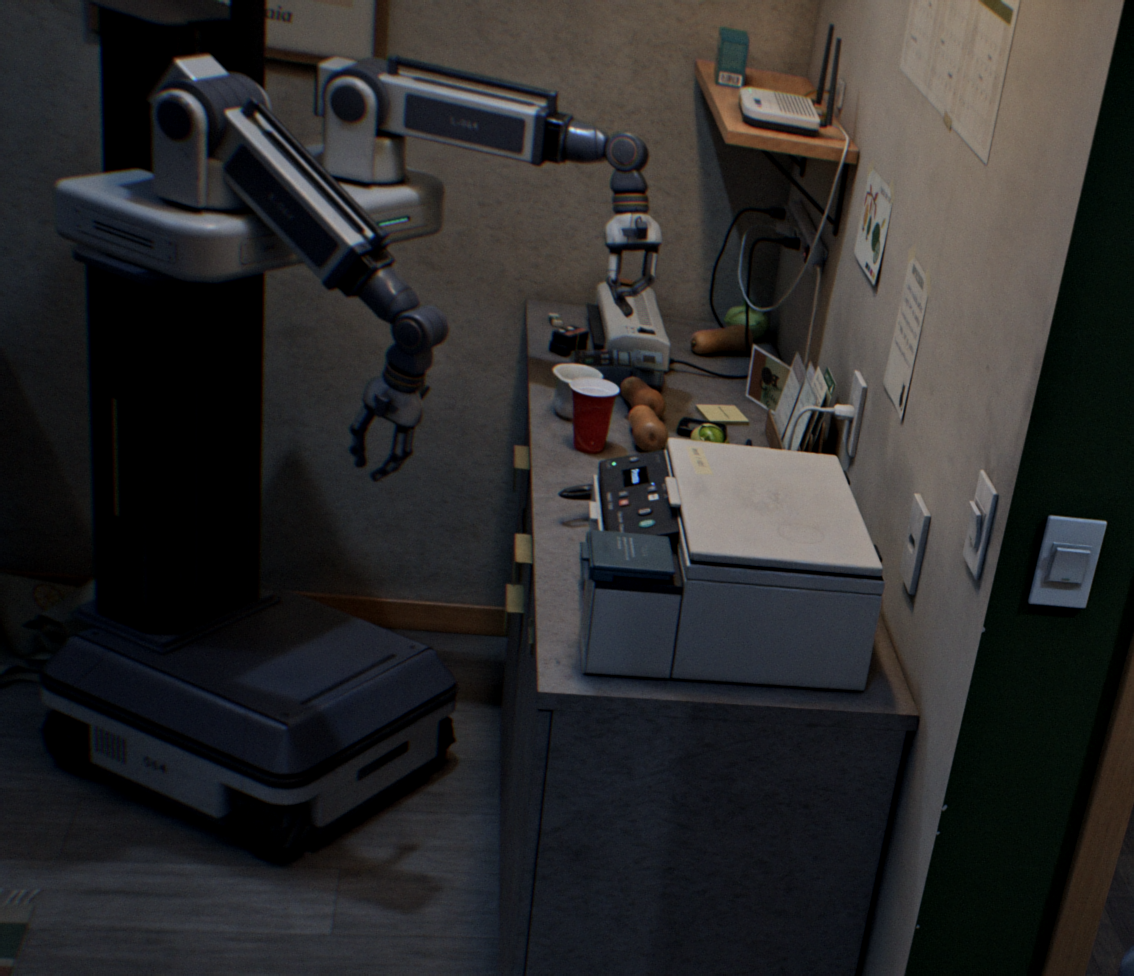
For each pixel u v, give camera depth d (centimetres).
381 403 268.0
